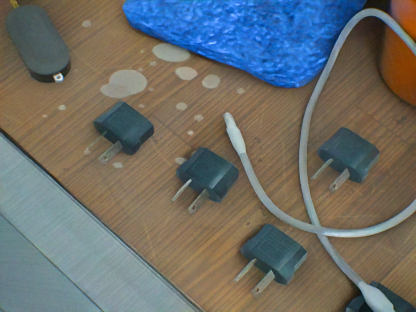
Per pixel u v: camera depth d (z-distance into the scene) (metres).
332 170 0.640
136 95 0.675
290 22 0.689
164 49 0.697
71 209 0.621
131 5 0.702
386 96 0.672
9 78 0.684
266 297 0.591
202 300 0.590
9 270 0.686
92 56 0.694
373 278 0.597
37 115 0.667
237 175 0.630
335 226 0.617
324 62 0.675
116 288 0.593
